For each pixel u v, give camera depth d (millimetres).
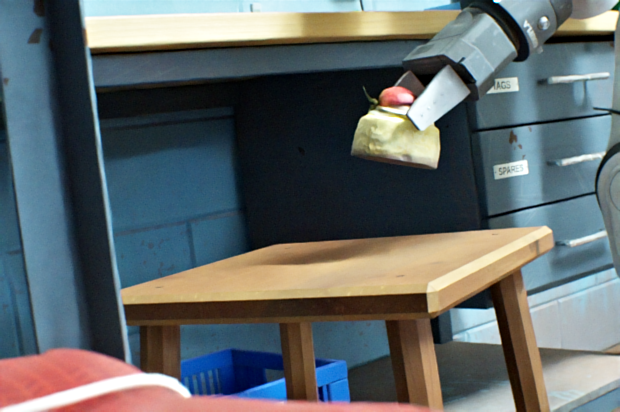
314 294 792
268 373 2222
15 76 571
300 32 1375
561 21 986
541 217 1780
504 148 1718
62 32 577
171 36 1241
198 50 1323
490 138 1695
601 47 1924
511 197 1727
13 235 1846
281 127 2035
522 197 1746
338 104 1908
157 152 2055
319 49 1459
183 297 852
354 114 1881
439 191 1755
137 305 871
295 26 1370
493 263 859
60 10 576
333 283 809
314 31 1391
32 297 574
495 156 1702
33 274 575
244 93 2106
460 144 1707
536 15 958
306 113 1976
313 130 1968
